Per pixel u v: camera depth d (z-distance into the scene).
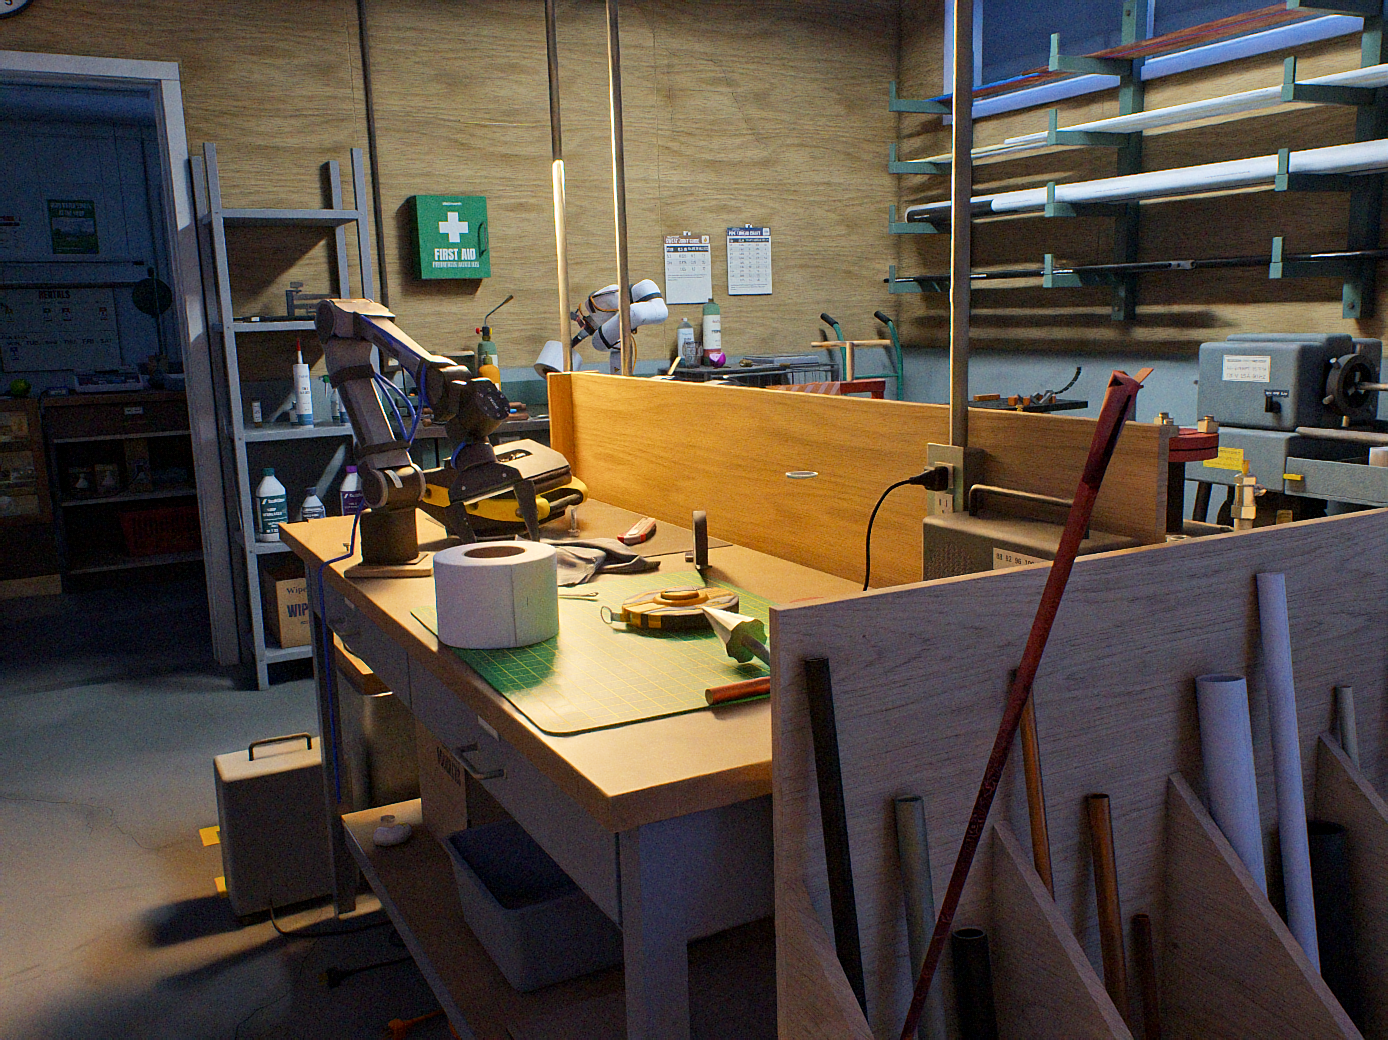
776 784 1.093
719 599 1.610
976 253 5.203
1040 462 1.450
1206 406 3.603
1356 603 1.424
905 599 1.118
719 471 2.154
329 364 2.002
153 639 4.941
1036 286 4.914
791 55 5.265
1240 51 3.982
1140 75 4.334
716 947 2.022
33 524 5.695
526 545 1.592
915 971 1.138
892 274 5.081
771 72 5.232
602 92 4.897
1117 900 1.254
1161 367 4.413
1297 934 1.337
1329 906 1.372
